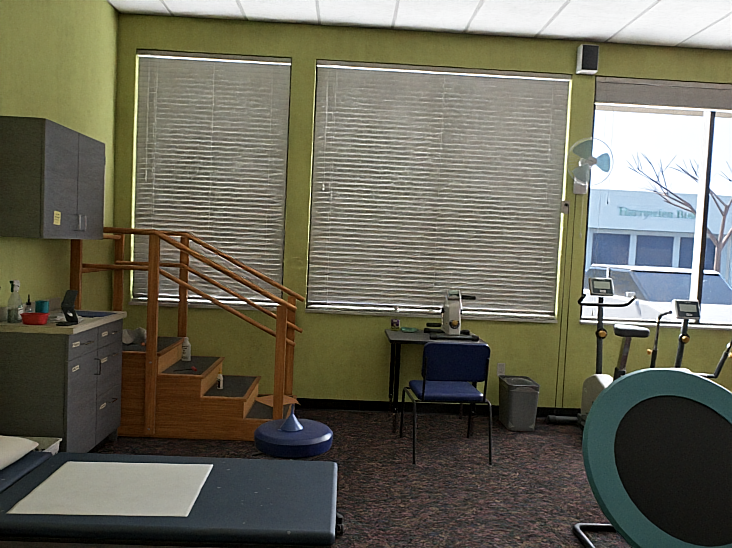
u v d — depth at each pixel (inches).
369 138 201.44
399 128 201.40
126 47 195.75
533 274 205.75
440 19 187.10
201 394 169.60
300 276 201.69
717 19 176.70
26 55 141.02
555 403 202.66
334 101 200.41
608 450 108.91
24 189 128.92
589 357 206.56
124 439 165.59
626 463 108.22
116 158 197.55
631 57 201.51
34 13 143.65
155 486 92.35
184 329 197.01
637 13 175.25
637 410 113.76
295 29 197.28
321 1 177.54
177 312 200.95
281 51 197.50
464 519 126.10
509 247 204.76
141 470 98.40
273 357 202.85
